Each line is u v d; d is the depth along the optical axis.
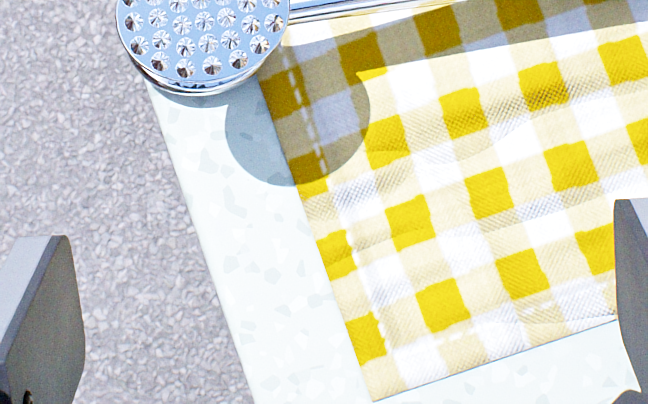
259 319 0.354
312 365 0.351
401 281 0.350
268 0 0.315
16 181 1.136
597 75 0.351
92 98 1.137
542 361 0.345
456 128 0.353
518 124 0.352
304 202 0.356
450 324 0.348
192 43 0.315
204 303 1.106
